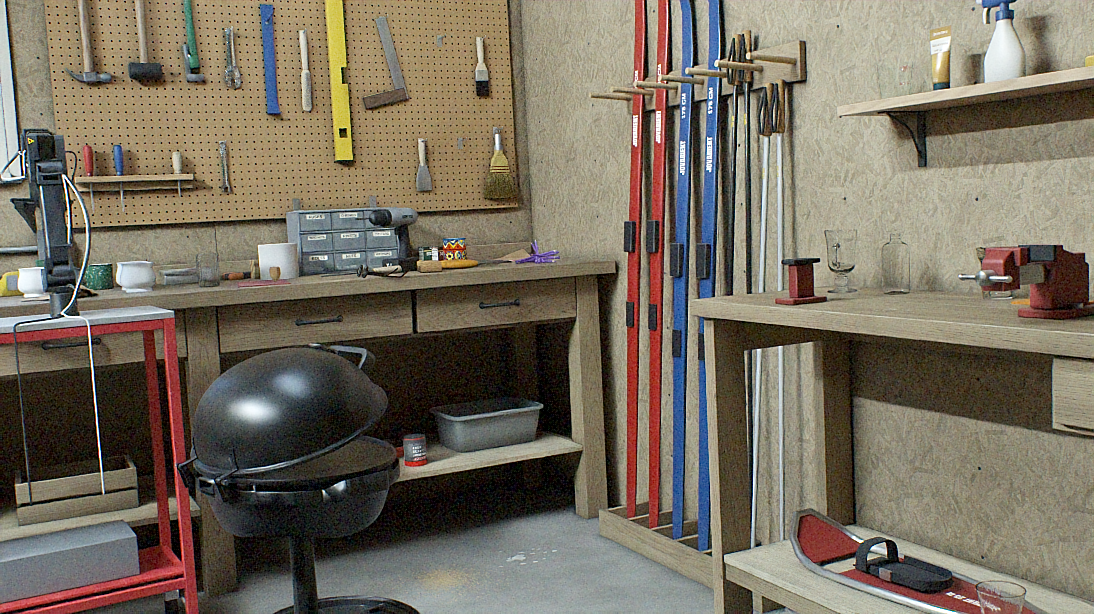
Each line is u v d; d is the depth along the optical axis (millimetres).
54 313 2574
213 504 1707
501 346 4149
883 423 2584
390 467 1793
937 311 1975
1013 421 2247
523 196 4157
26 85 3324
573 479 4056
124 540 2612
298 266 3486
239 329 3078
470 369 4093
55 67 3338
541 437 3809
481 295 3432
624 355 3641
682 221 3138
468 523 3693
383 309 3279
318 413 1607
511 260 3931
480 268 3469
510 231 4140
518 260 3650
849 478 2680
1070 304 1793
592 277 3620
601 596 2931
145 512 3058
